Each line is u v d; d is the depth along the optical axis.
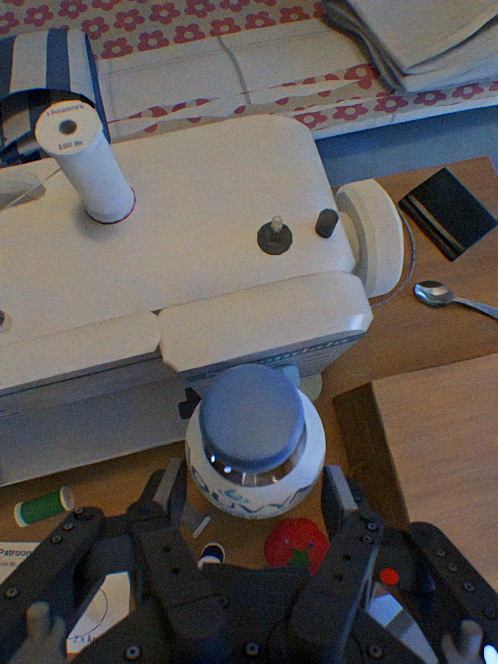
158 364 0.224
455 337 0.494
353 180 0.771
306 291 0.200
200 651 0.085
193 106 0.652
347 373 0.480
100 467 0.449
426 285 0.503
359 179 0.772
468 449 0.316
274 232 0.193
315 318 0.197
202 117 0.651
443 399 0.325
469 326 0.497
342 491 0.161
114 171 0.180
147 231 0.204
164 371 0.247
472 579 0.114
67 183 0.209
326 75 0.673
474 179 0.546
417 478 0.310
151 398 0.377
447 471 0.312
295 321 0.196
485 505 0.307
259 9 0.803
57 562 0.113
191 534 0.435
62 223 0.204
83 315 0.194
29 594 0.101
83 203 0.202
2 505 0.437
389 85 0.678
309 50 0.694
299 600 0.095
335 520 0.156
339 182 0.769
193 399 0.335
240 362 0.212
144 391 0.378
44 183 0.209
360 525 0.138
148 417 0.373
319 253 0.204
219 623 0.088
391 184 0.540
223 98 0.657
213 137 0.218
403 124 0.809
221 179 0.212
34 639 0.096
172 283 0.198
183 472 0.176
